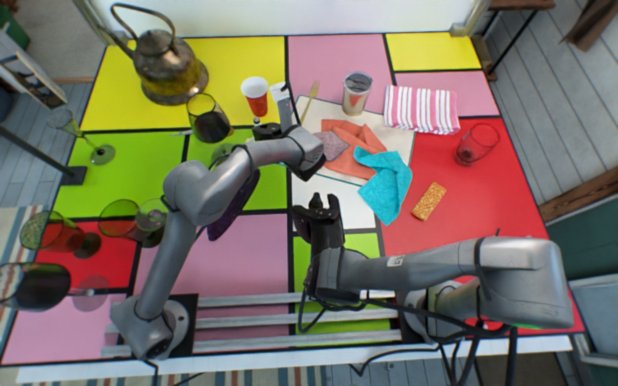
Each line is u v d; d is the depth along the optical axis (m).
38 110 1.990
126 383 1.346
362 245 0.767
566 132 1.368
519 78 1.637
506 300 0.253
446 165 0.870
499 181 0.850
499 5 1.340
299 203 0.814
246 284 0.723
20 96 2.038
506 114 1.753
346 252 0.408
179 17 1.013
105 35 1.017
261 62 1.035
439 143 0.902
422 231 0.785
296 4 0.992
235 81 0.997
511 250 0.262
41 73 1.860
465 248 0.278
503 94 1.770
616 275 1.156
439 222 0.796
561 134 1.394
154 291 0.481
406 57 1.053
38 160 1.830
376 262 0.348
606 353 1.274
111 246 0.759
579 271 1.341
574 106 1.321
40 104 2.011
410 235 0.780
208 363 0.655
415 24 1.083
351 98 0.859
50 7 2.430
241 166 0.402
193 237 0.448
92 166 0.855
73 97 2.040
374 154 0.857
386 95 0.958
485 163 0.874
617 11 1.093
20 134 1.908
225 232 0.778
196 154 0.876
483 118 0.944
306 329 0.561
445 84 1.002
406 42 1.086
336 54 1.056
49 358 0.653
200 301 0.690
